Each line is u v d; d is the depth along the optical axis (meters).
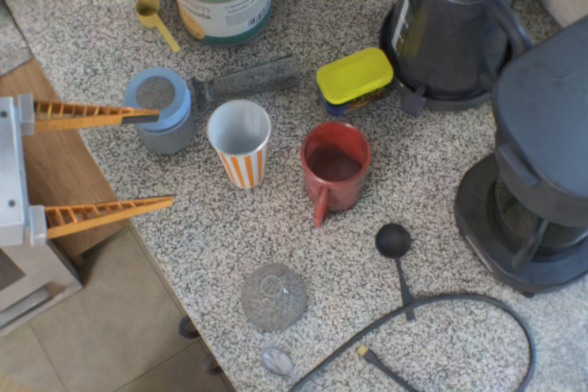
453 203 1.189
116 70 1.272
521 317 1.132
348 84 1.199
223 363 1.120
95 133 1.237
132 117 0.794
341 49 1.275
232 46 1.280
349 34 1.284
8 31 1.301
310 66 1.266
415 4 1.104
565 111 0.893
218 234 1.181
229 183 1.206
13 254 1.711
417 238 1.173
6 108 0.745
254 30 1.269
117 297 2.097
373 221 1.183
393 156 1.215
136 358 2.045
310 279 1.157
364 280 1.155
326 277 1.157
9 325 1.989
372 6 1.300
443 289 1.148
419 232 1.176
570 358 1.111
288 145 1.224
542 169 0.871
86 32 1.296
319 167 1.205
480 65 1.168
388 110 1.239
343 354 1.121
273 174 1.209
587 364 1.107
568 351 1.114
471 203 1.146
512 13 1.053
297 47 1.278
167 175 1.212
